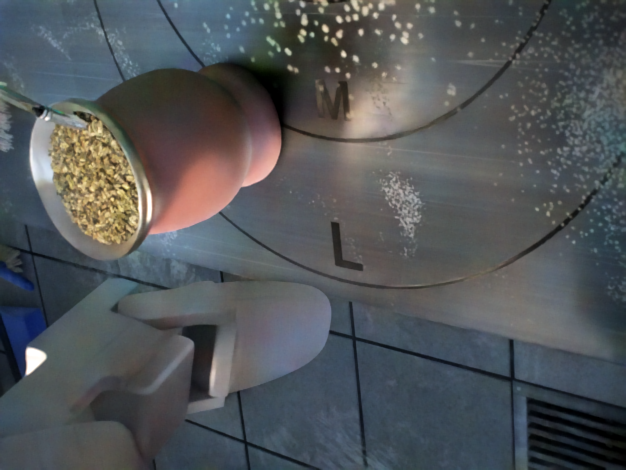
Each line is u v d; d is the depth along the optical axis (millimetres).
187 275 1926
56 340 203
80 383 191
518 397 1522
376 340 1669
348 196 528
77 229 508
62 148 488
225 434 2025
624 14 403
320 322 244
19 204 730
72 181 493
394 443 1725
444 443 1652
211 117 494
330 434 1822
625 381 1395
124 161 464
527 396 1511
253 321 229
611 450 1451
